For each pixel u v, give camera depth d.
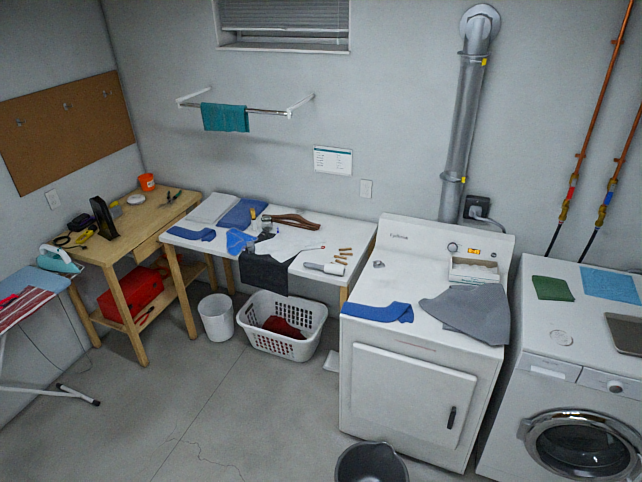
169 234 2.468
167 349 2.877
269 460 2.195
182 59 2.447
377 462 2.052
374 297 1.911
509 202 2.118
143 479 2.123
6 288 2.109
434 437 1.956
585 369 1.496
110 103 2.666
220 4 2.223
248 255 2.251
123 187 2.916
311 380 2.624
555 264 1.978
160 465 2.185
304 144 2.421
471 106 1.842
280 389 2.574
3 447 2.282
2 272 2.231
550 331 1.617
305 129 2.367
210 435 2.325
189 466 2.177
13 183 2.197
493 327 1.659
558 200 2.015
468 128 1.900
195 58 2.408
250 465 2.175
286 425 2.366
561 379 1.530
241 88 2.392
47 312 2.536
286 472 2.138
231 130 2.187
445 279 2.004
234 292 3.352
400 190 2.330
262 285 2.292
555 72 1.745
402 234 2.189
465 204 2.173
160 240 2.463
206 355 2.822
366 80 2.085
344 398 2.134
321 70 2.150
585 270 1.930
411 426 1.981
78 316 2.761
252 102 2.412
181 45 2.400
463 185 2.169
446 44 1.857
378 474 2.081
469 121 1.881
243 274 2.305
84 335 2.837
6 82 2.064
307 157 2.459
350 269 2.127
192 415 2.436
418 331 1.723
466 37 1.722
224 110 2.134
